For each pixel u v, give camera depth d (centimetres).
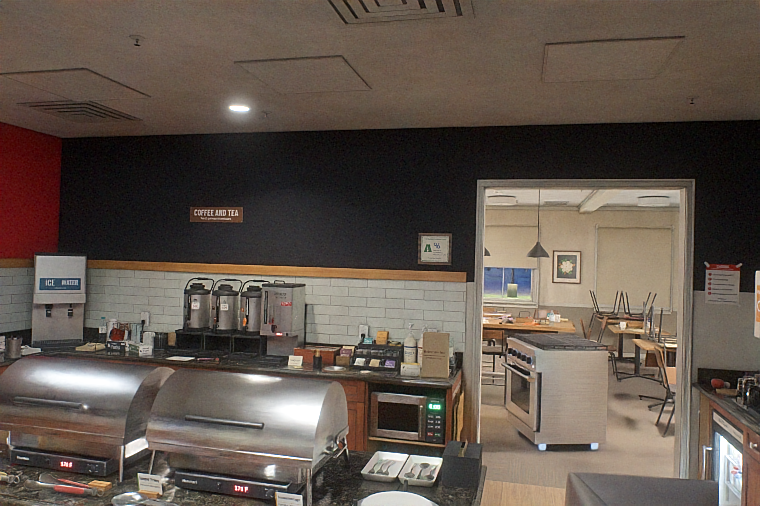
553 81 325.2
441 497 199.2
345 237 470.3
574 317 1068.1
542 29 254.7
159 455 232.1
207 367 425.9
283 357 445.2
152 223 513.3
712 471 375.4
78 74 335.4
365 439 401.2
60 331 488.3
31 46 293.0
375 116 423.6
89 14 251.1
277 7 239.5
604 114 398.9
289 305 441.7
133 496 189.2
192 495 195.0
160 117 444.6
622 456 516.9
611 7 230.4
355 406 401.3
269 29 263.4
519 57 291.1
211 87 359.5
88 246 528.8
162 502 182.7
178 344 472.0
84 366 222.6
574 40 266.3
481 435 568.6
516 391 569.6
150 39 279.6
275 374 416.0
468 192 447.4
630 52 276.5
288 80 337.3
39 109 421.2
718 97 349.8
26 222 501.5
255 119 443.3
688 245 408.3
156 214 512.5
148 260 513.5
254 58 303.5
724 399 354.6
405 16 241.3
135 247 516.9
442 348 398.3
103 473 206.7
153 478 192.1
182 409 199.8
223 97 382.2
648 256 1036.2
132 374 215.1
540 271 1084.2
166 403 202.2
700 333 406.6
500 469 477.8
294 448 186.9
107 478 207.1
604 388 529.9
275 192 485.7
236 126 469.9
